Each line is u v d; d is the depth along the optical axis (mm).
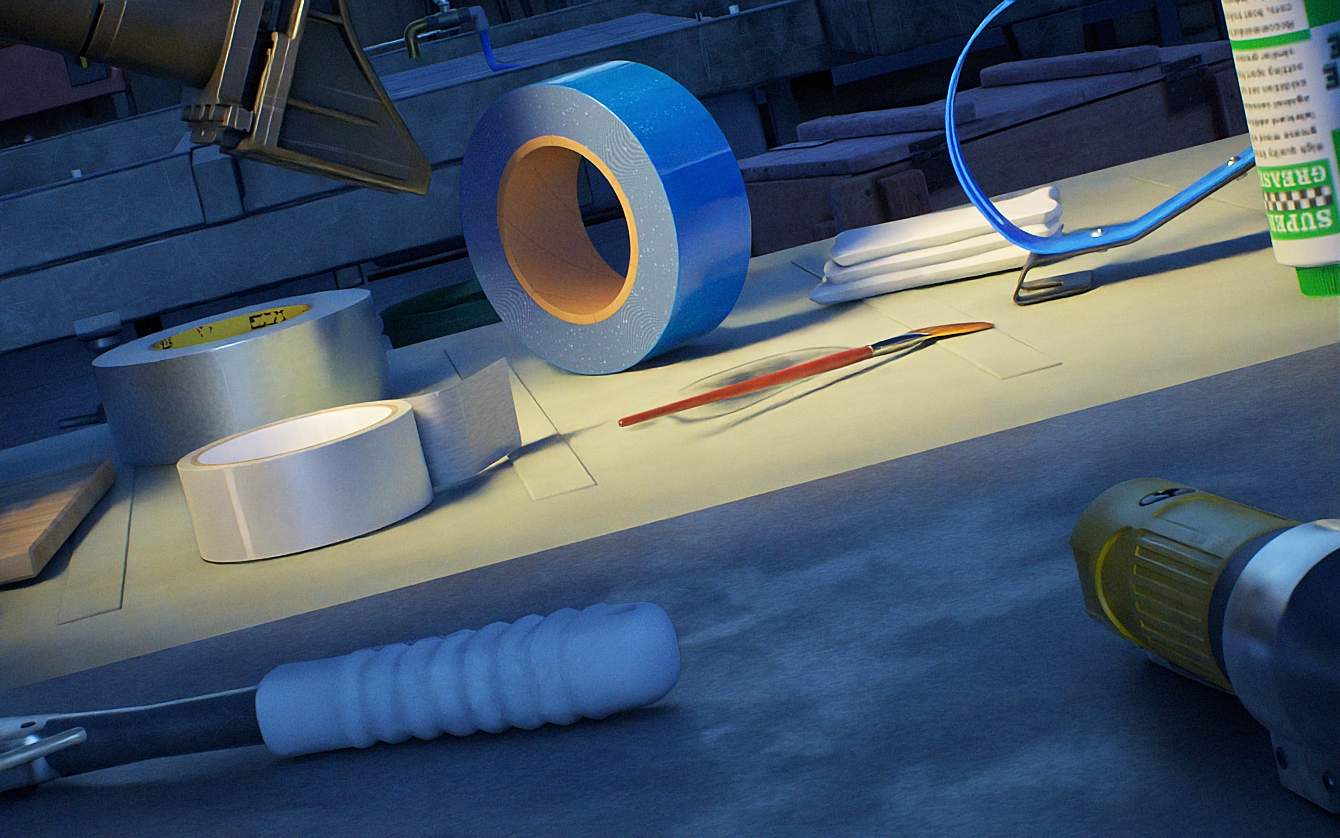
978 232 1518
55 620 1248
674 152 1460
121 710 949
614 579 1058
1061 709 803
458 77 5147
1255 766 726
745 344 1499
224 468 1262
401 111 4462
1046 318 1382
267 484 1257
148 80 8583
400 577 1189
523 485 1292
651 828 787
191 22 1414
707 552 1065
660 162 1453
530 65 4481
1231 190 1602
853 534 1041
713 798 800
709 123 1481
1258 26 1259
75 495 1437
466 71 5220
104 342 4450
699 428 1323
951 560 977
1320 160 1263
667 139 1462
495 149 1512
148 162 4428
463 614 1060
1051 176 3526
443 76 5237
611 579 1059
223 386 1535
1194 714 774
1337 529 685
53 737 897
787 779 801
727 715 869
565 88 1472
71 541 1410
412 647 909
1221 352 1226
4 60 7933
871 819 754
